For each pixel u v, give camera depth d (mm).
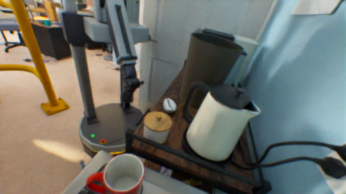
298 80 448
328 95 330
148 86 1550
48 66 2450
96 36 773
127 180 359
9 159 1151
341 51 335
